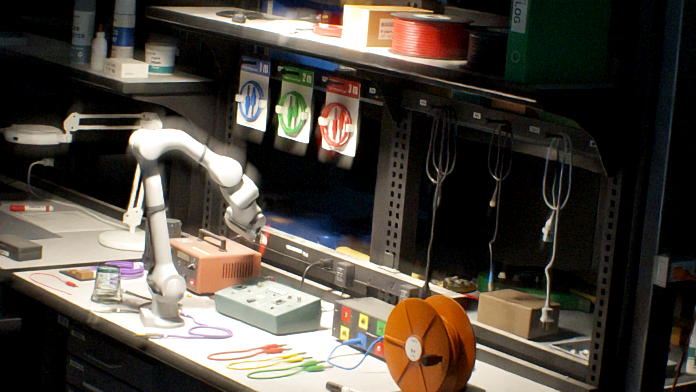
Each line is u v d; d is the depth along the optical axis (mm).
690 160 4121
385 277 4668
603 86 4021
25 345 6302
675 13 4024
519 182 8910
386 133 4819
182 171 5614
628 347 4205
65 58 5517
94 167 5919
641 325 4152
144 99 5147
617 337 4173
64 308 4651
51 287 4778
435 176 10148
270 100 10616
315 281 5174
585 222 9195
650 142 4115
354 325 4437
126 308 4645
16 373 5145
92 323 4543
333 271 4834
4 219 5561
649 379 4180
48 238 5360
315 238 5322
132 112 10580
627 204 4105
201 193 5528
